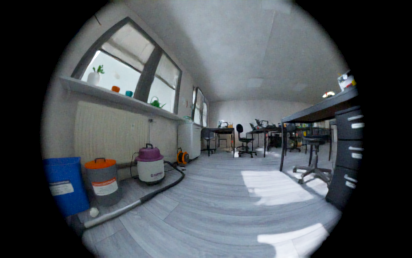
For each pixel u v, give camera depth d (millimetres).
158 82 1084
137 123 736
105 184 217
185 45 1101
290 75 1240
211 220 291
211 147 3915
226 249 110
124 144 579
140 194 427
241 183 666
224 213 336
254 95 3142
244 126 3698
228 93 3311
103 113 365
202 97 2890
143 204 337
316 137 275
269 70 1463
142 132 799
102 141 365
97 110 306
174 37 855
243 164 1231
